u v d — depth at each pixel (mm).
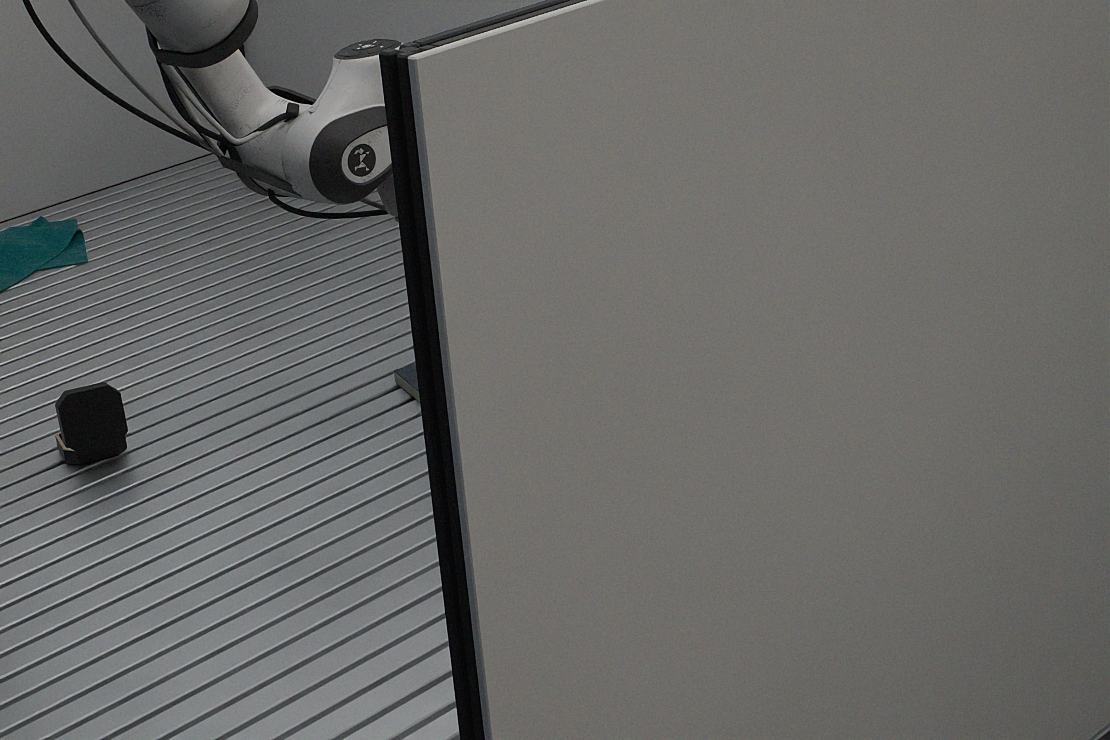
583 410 1051
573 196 1011
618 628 1110
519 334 1005
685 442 1116
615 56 1010
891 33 1168
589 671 1100
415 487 2039
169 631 1812
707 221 1088
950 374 1291
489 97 956
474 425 996
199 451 2163
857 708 1299
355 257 2692
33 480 2131
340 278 2622
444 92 935
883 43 1165
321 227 2818
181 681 1731
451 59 933
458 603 1043
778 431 1175
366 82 2050
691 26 1045
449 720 1640
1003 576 1395
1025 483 1388
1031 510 1402
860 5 1142
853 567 1261
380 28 2931
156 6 1886
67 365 2424
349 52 2066
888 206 1203
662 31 1031
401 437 2153
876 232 1201
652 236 1059
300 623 1806
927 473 1298
